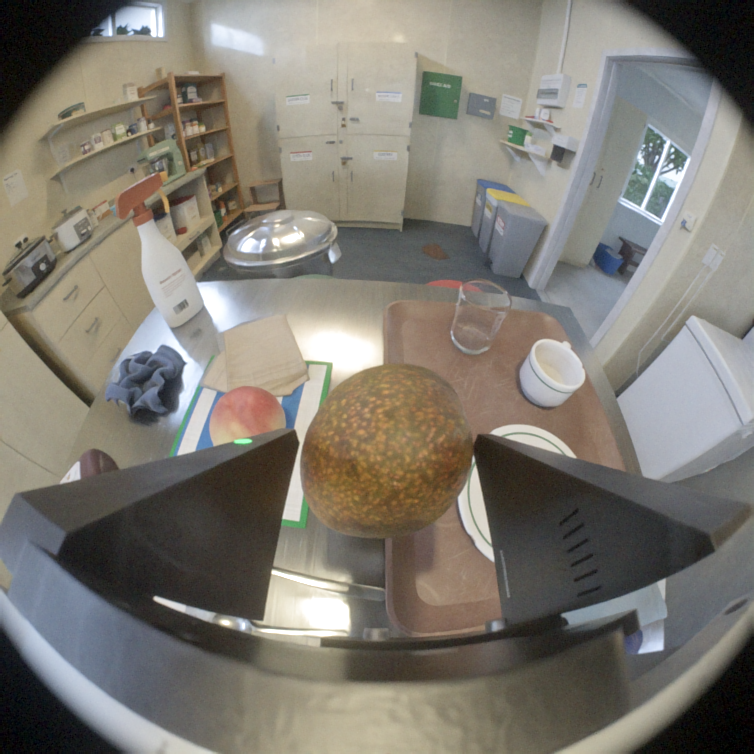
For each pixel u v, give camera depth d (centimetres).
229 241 102.8
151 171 121.0
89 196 99.1
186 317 42.3
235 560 5.3
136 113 101.1
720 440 56.1
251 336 38.5
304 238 100.5
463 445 9.3
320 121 172.5
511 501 7.4
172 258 34.8
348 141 188.9
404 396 9.6
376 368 11.3
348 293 48.0
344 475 9.0
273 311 44.6
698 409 70.0
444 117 192.1
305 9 95.0
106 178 107.2
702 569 69.0
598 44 51.5
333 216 251.3
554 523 5.0
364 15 105.4
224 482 5.3
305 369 35.7
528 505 6.3
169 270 35.2
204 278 208.0
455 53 133.8
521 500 6.8
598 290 232.6
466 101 174.7
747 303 66.6
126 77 68.2
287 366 35.3
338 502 9.3
